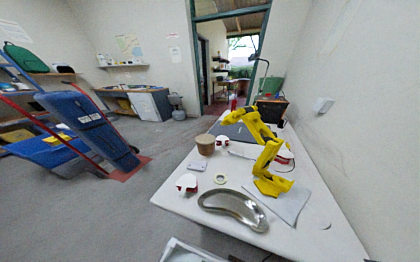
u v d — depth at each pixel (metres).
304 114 0.767
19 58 1.538
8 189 1.083
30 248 0.708
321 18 0.867
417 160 0.238
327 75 0.618
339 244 0.276
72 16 2.004
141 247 0.702
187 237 0.741
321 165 0.502
